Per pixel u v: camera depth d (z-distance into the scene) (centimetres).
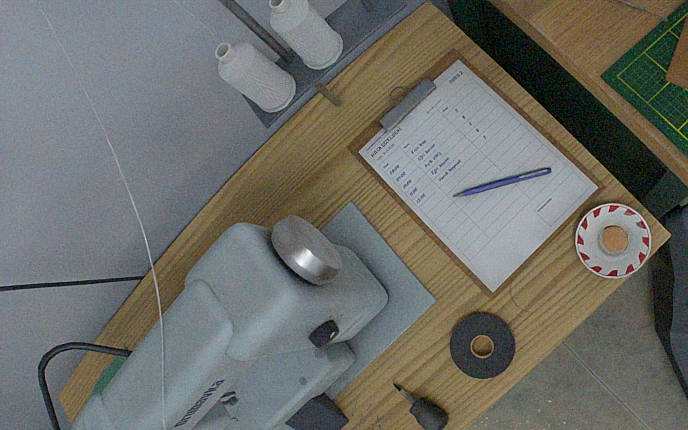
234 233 35.9
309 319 40.4
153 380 32.7
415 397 59.3
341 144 64.4
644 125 52.4
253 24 42.1
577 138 97.3
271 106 48.7
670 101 52.5
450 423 58.8
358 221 62.2
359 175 63.7
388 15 51.7
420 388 59.4
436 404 59.1
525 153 63.8
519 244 61.9
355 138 64.3
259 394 50.3
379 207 63.1
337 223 62.1
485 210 62.6
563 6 54.7
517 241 62.0
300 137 64.6
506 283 61.3
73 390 58.1
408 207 62.8
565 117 92.6
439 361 60.0
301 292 37.3
